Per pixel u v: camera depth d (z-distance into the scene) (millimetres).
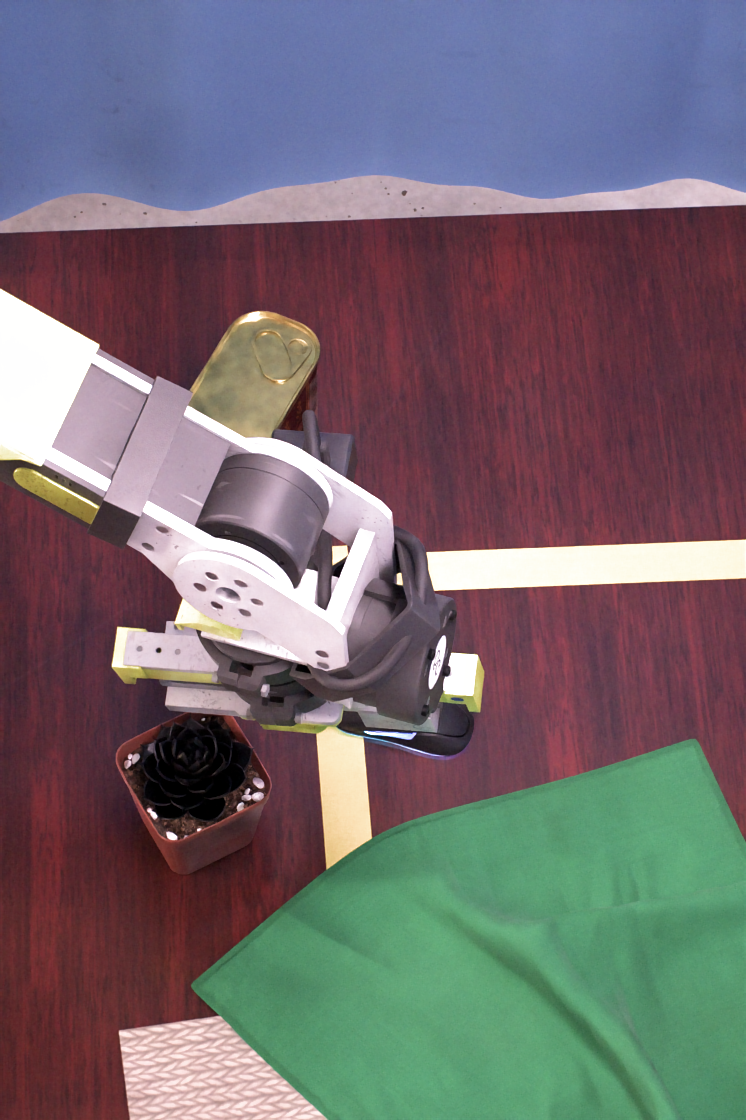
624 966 1693
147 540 1415
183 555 1415
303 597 1408
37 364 1400
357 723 1768
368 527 1461
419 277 1953
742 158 1968
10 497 1860
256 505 1413
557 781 1763
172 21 1831
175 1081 1660
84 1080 1663
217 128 1918
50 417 1393
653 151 1967
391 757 1771
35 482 1397
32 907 1717
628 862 1737
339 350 1922
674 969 1698
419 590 1440
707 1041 1677
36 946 1704
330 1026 1677
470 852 1738
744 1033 1679
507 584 1833
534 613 1823
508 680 1799
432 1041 1674
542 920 1681
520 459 1881
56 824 1744
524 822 1749
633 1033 1649
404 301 1943
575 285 1952
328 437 1576
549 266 1959
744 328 1936
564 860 1737
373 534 1462
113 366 1418
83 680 1794
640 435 1892
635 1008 1683
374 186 3055
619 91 1910
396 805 1755
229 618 1438
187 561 1408
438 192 3053
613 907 1691
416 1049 1671
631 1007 1682
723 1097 1660
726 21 1874
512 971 1694
